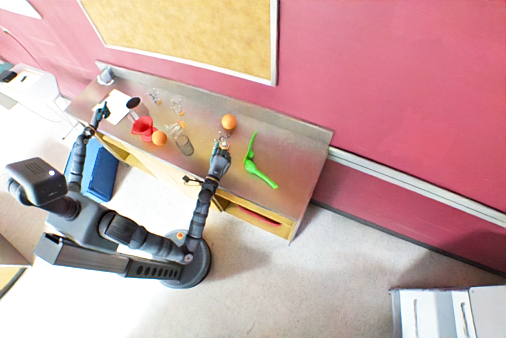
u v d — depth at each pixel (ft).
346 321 4.807
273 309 4.988
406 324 3.971
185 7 2.450
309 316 4.895
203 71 3.458
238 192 3.226
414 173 3.345
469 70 1.766
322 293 5.140
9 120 8.325
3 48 6.962
